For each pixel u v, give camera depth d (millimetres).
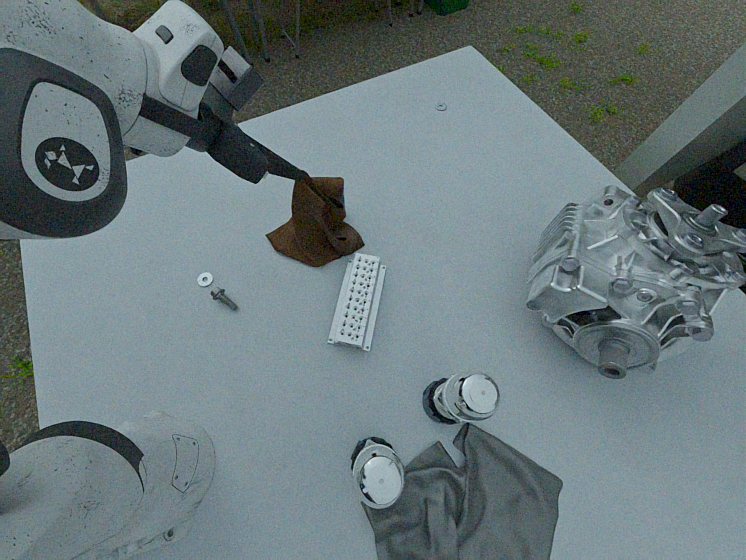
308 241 600
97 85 222
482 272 609
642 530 445
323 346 548
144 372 528
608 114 1845
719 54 2089
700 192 1118
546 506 447
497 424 500
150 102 250
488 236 643
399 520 426
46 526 225
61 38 199
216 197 678
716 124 628
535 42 2128
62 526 239
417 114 788
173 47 255
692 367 538
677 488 466
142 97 247
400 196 683
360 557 430
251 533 440
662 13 2284
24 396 1189
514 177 707
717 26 2222
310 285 595
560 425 500
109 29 231
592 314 449
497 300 586
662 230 423
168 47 256
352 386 522
